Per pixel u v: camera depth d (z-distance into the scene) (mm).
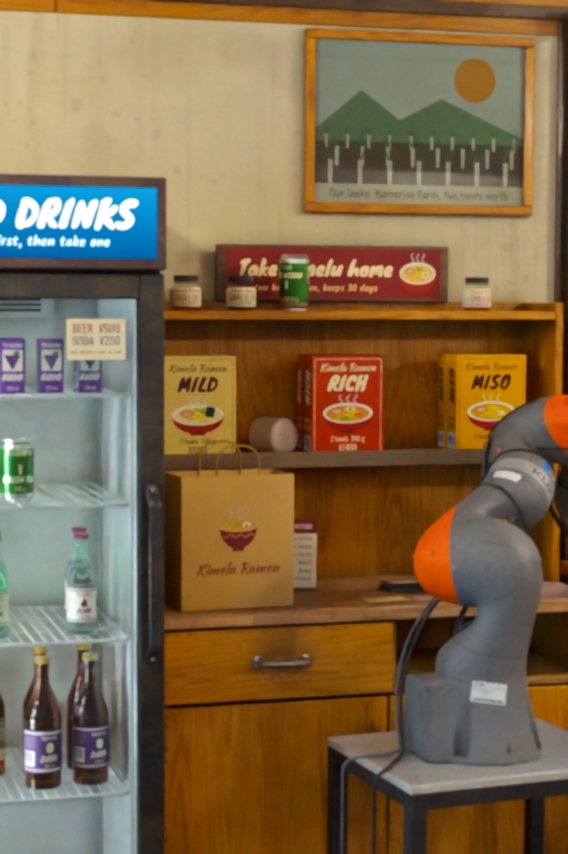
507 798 3281
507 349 4182
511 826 3822
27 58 3863
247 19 3985
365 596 3839
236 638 3631
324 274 4032
